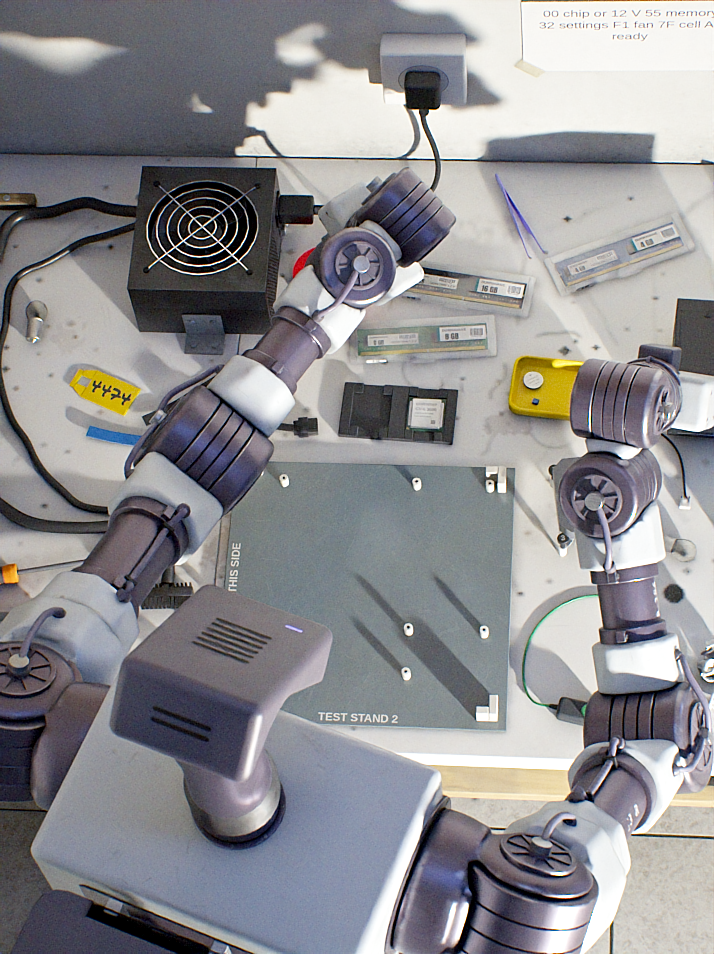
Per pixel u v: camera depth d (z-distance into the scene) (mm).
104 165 2508
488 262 2421
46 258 2450
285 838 1662
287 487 2309
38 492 2331
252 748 1453
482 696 2195
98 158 2513
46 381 2389
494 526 2275
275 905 1640
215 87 2396
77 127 2476
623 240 2419
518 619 2234
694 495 2283
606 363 1986
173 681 1454
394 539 2276
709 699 2169
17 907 2913
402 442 2331
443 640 2223
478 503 2288
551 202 2450
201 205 2395
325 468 2316
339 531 2283
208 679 1458
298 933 1630
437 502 2291
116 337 2408
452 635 2225
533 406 2336
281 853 1657
